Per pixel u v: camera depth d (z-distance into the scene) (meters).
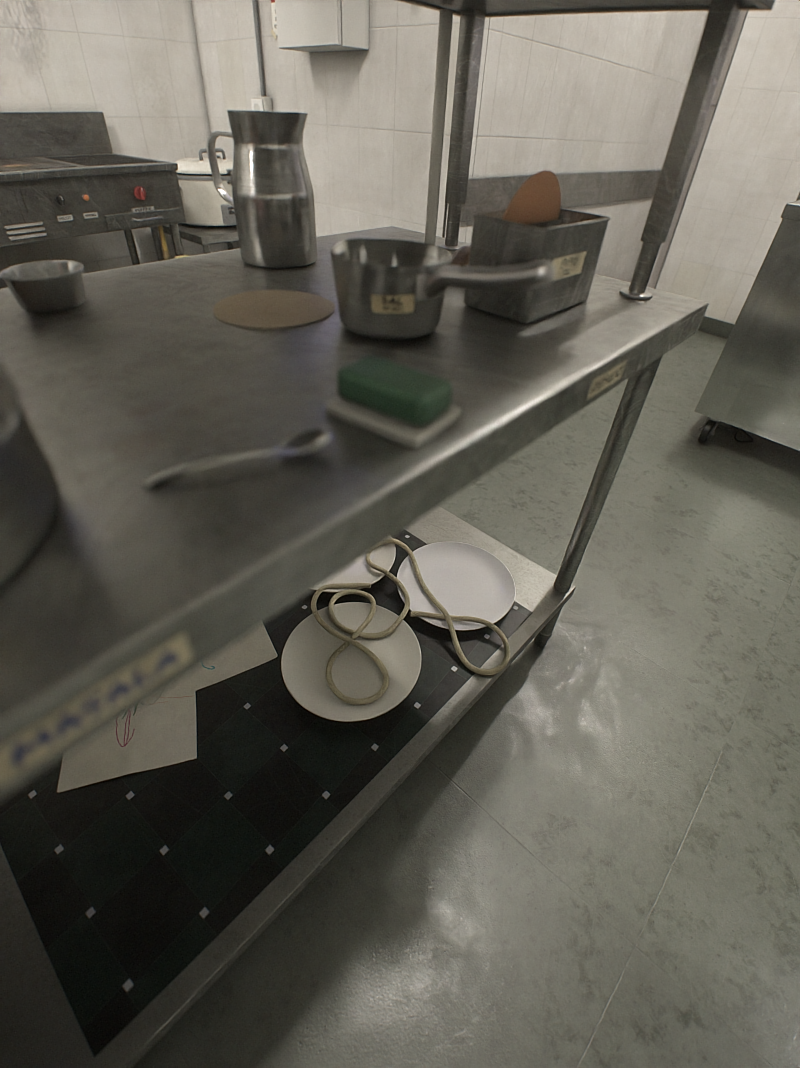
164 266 0.724
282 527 0.293
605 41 2.037
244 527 0.291
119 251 2.518
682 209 3.060
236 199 0.687
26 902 0.642
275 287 0.662
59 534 0.279
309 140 2.131
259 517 0.299
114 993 0.579
